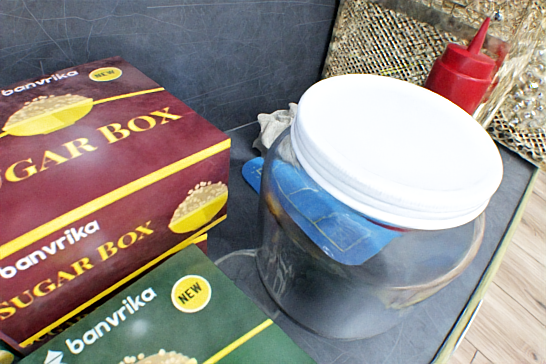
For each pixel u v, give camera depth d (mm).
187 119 167
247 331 155
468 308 253
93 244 130
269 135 355
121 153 139
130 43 253
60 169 126
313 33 402
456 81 241
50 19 199
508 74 320
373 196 119
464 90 242
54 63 220
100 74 195
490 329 386
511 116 457
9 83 204
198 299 164
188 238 187
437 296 262
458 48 243
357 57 435
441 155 135
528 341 373
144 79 196
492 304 417
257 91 400
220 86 353
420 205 114
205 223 191
